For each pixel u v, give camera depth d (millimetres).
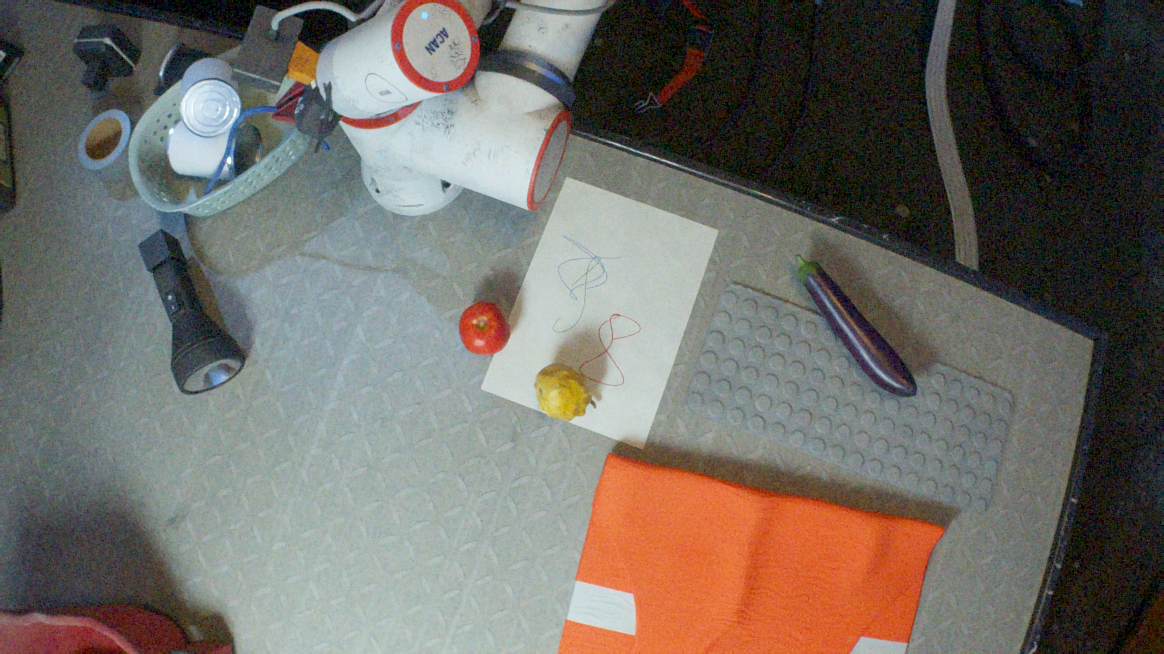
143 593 796
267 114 927
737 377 854
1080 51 2042
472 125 698
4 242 895
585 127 911
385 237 892
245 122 925
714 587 796
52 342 863
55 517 813
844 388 851
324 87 565
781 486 830
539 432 843
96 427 839
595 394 852
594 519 819
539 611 801
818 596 794
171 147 837
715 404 847
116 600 792
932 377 854
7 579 792
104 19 977
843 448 836
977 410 845
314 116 618
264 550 811
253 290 878
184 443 837
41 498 817
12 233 898
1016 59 2067
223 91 786
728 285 877
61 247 892
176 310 792
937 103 1971
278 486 828
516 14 735
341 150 918
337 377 856
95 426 840
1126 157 1999
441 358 861
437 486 830
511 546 816
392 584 805
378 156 763
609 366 859
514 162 699
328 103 564
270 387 853
